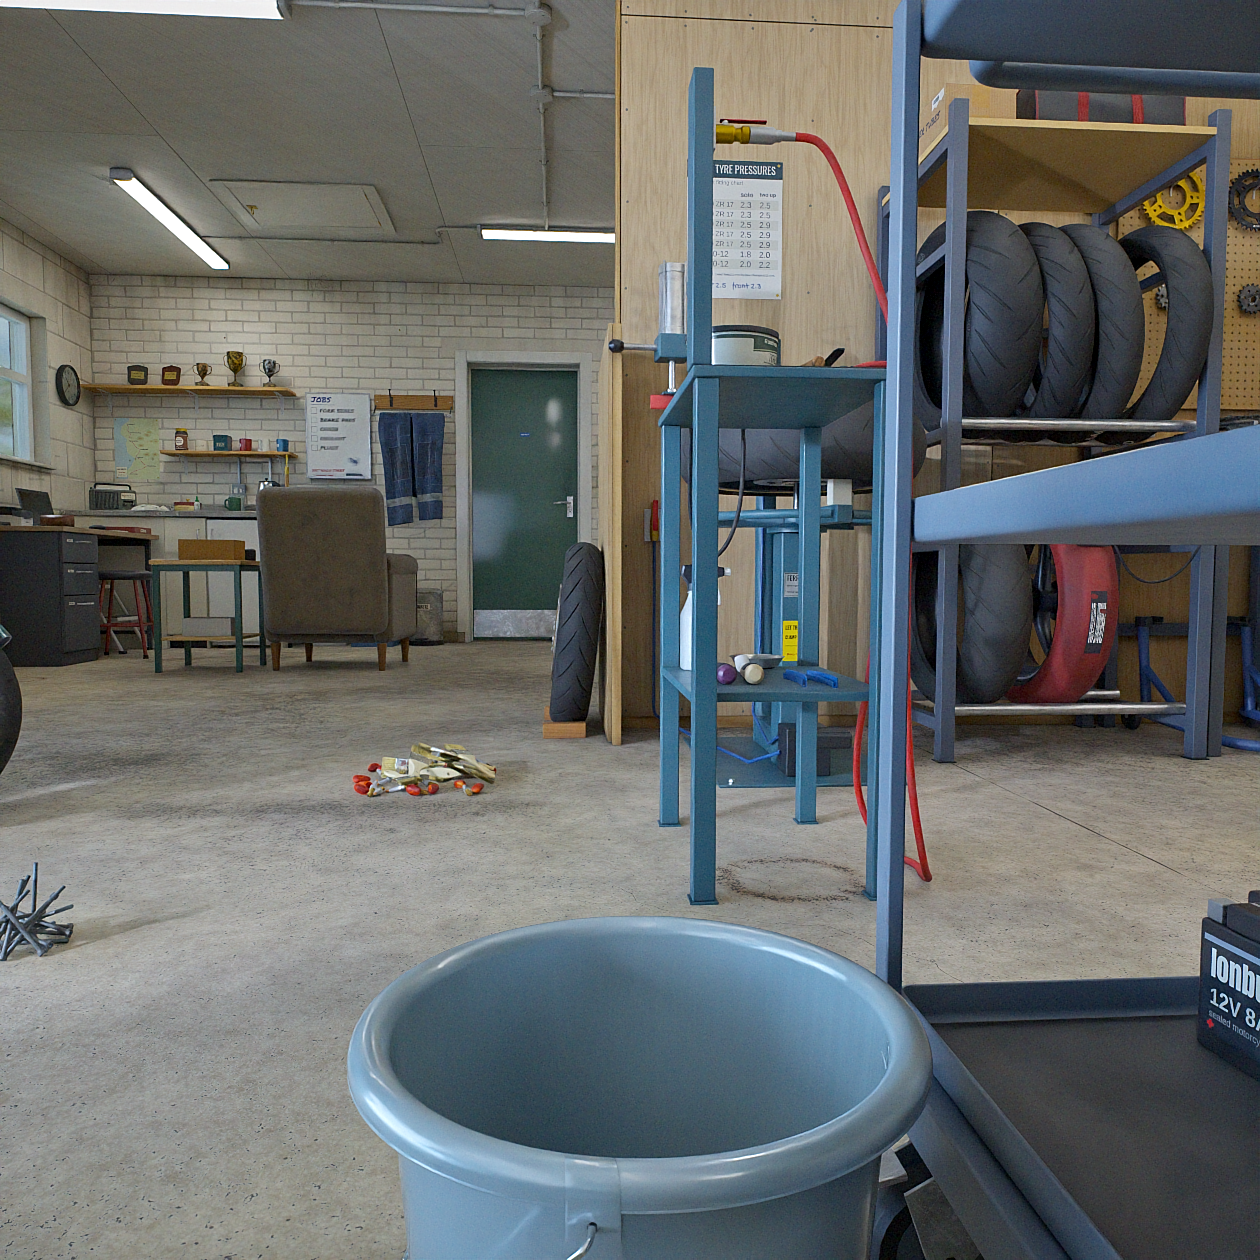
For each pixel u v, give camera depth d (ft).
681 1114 2.057
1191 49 2.137
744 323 10.186
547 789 7.444
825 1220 1.367
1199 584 8.619
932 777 7.927
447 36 12.410
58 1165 2.701
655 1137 2.065
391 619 16.478
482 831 6.223
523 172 16.606
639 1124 2.067
